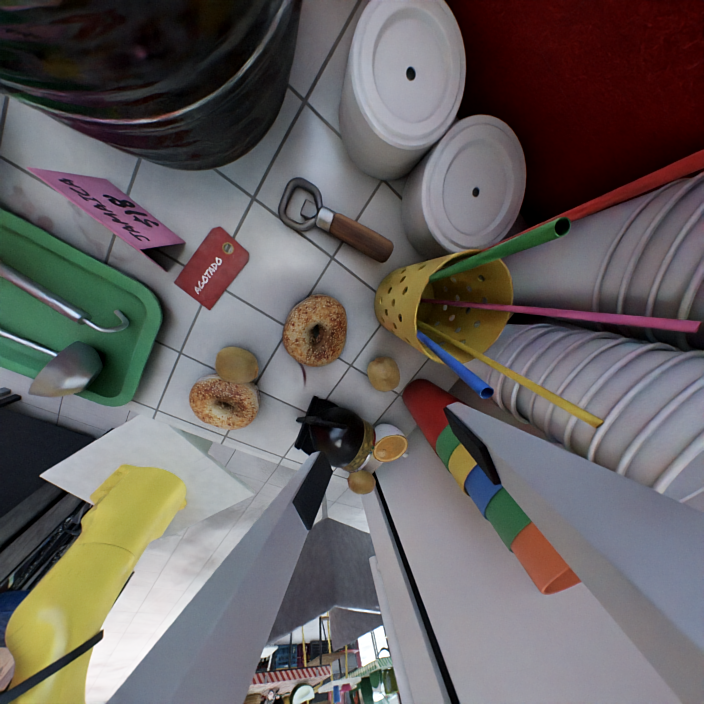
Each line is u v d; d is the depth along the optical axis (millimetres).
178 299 229
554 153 181
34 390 176
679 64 103
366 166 200
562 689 138
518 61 144
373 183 216
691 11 89
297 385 299
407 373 324
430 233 206
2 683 1251
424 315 286
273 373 286
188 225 203
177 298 228
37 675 192
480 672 175
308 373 295
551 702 138
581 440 129
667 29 97
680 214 108
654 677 114
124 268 207
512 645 169
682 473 121
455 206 198
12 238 177
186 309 235
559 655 147
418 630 232
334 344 252
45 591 233
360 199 220
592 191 186
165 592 1898
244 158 189
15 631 209
